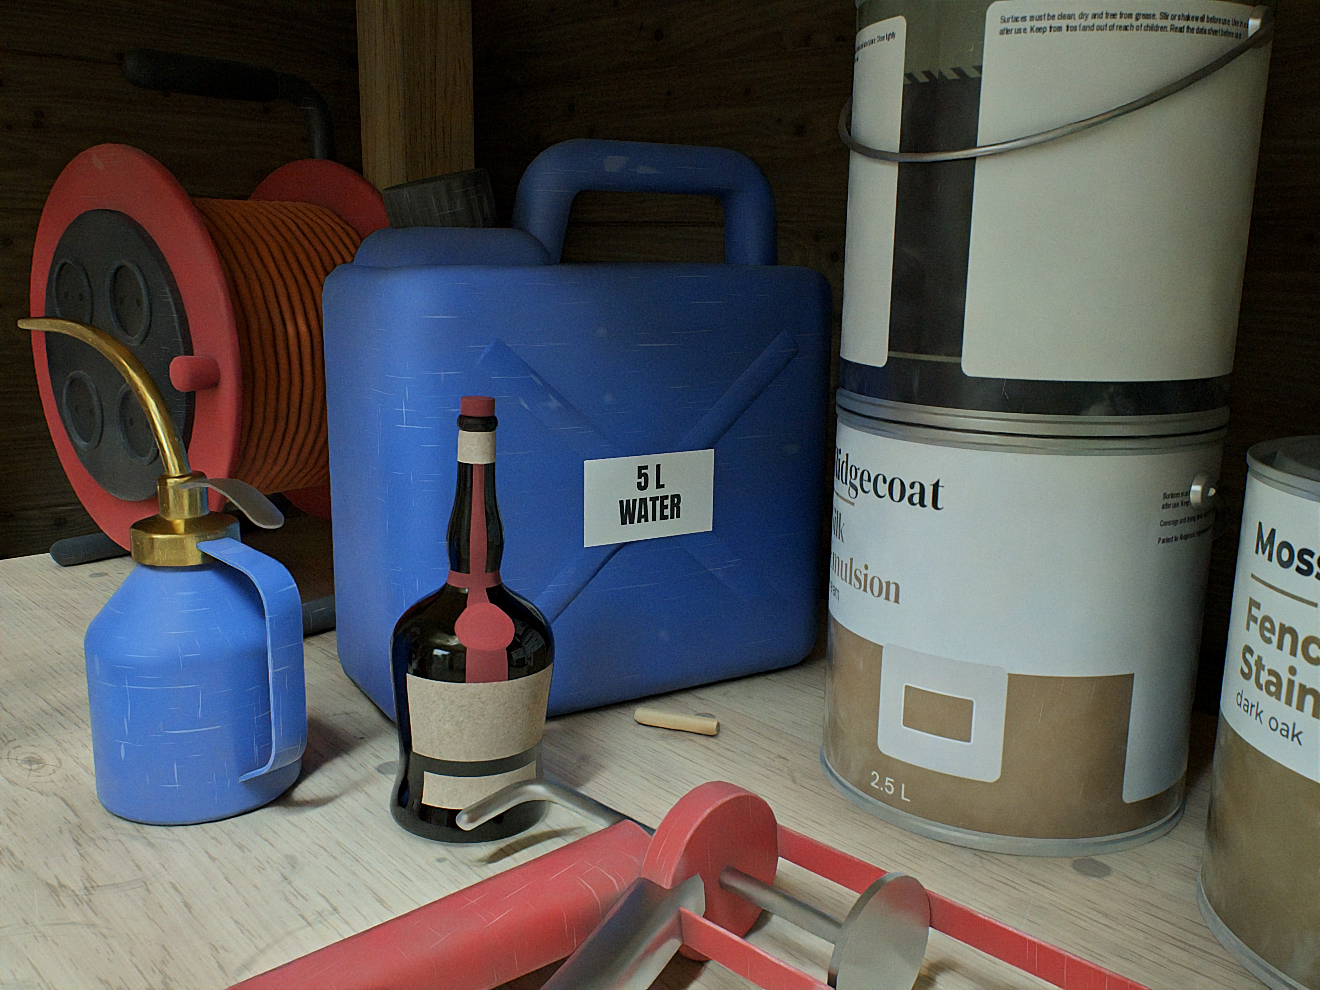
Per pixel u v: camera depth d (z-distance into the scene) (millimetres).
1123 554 426
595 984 322
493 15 1116
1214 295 420
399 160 983
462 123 1010
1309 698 352
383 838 454
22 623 696
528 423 522
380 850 445
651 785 501
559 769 515
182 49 1016
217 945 385
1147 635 437
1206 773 522
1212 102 400
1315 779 352
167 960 377
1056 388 413
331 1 1093
